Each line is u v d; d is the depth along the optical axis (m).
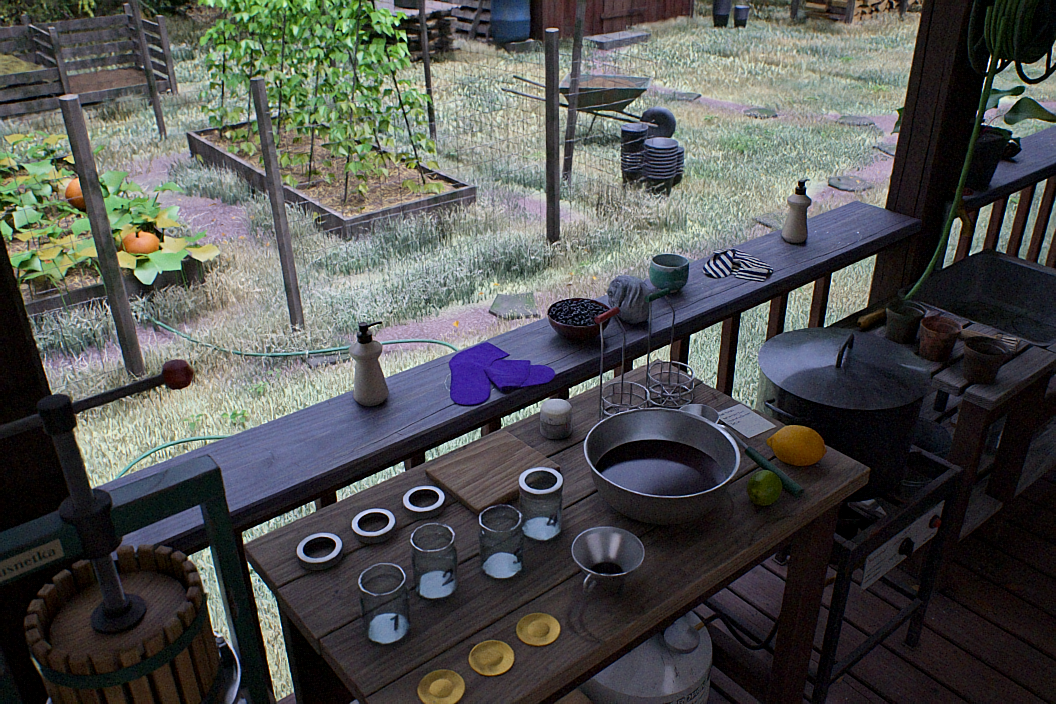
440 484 1.635
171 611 1.212
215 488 1.201
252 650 1.351
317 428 1.815
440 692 1.241
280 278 6.509
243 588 1.297
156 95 9.625
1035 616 2.432
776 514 1.564
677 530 1.531
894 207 2.825
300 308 5.698
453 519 1.563
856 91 11.421
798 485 1.600
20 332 1.249
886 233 2.673
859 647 2.135
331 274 6.569
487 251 6.483
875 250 2.847
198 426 4.899
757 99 11.117
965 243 3.335
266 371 5.410
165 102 11.192
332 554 1.466
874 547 1.922
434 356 5.548
